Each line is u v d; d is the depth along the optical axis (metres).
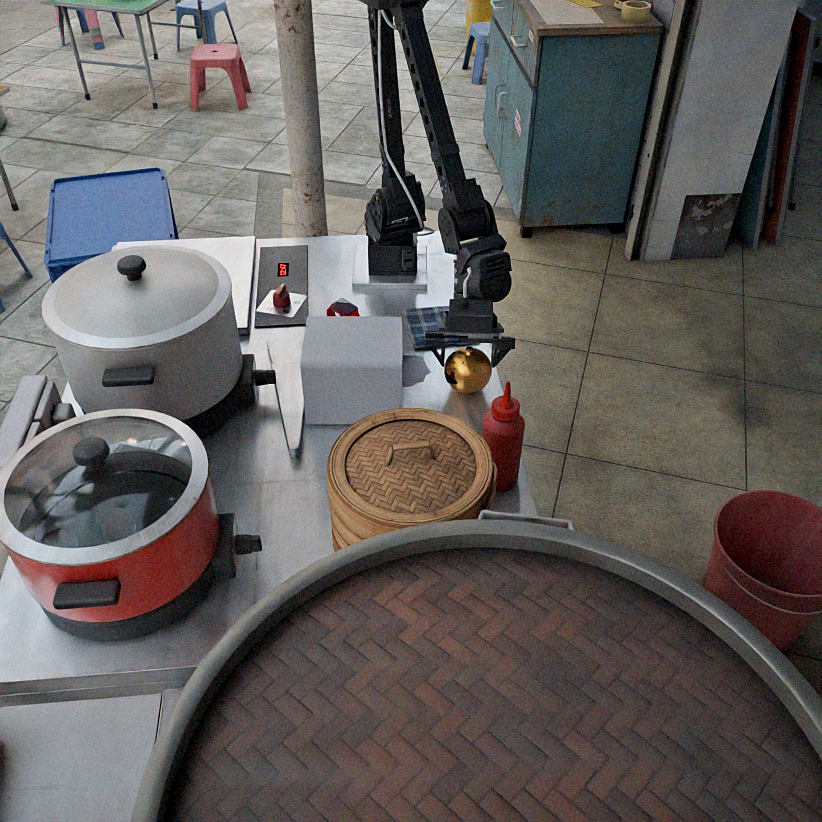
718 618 0.664
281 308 1.551
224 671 0.635
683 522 2.168
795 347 2.740
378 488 0.975
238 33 5.126
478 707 0.602
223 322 1.209
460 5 5.591
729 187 2.967
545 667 0.630
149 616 0.990
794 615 1.731
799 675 0.624
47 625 1.036
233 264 1.639
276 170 3.705
